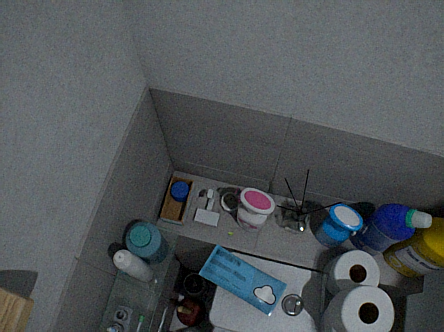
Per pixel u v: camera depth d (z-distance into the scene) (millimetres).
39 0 304
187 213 921
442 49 391
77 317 543
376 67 454
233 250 904
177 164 936
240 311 830
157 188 854
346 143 631
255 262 879
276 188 907
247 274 835
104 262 617
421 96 475
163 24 489
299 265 871
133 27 509
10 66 293
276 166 796
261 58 504
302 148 691
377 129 579
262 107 616
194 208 934
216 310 831
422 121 524
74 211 484
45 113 366
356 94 516
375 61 445
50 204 418
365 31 406
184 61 556
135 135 631
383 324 626
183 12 459
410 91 474
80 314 553
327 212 926
